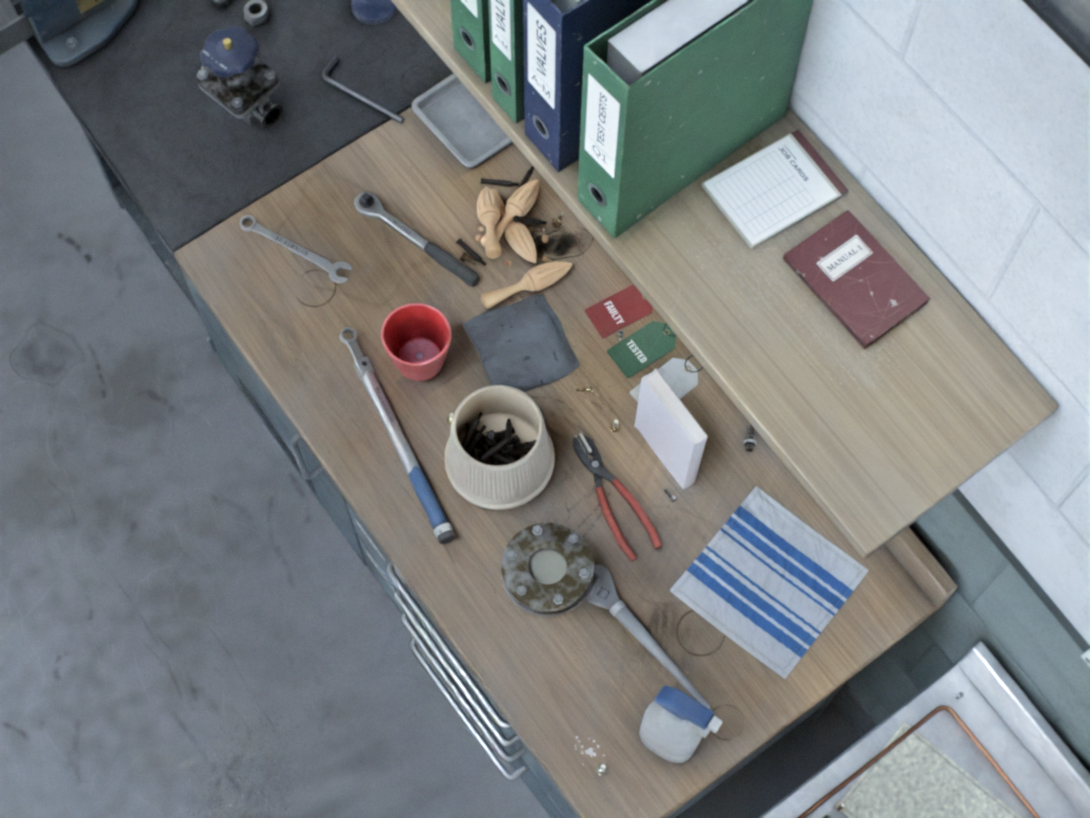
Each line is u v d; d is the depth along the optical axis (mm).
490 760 3203
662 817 2280
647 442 2502
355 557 3367
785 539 2440
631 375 2542
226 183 2679
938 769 2398
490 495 2404
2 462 3444
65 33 2778
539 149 1950
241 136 2715
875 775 2395
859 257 1886
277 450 3459
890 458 1801
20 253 3645
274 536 3384
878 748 2416
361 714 3238
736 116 1870
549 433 2507
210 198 2668
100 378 3523
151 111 2736
